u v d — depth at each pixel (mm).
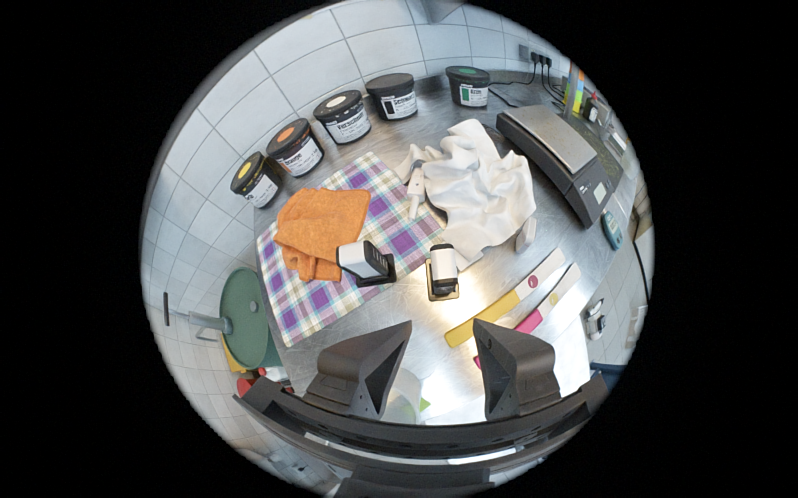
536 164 316
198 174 296
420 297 286
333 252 308
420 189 317
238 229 574
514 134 312
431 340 262
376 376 96
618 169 228
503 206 276
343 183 390
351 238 330
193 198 333
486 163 312
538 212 284
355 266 242
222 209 460
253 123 320
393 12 165
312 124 422
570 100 245
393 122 440
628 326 516
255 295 516
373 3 117
